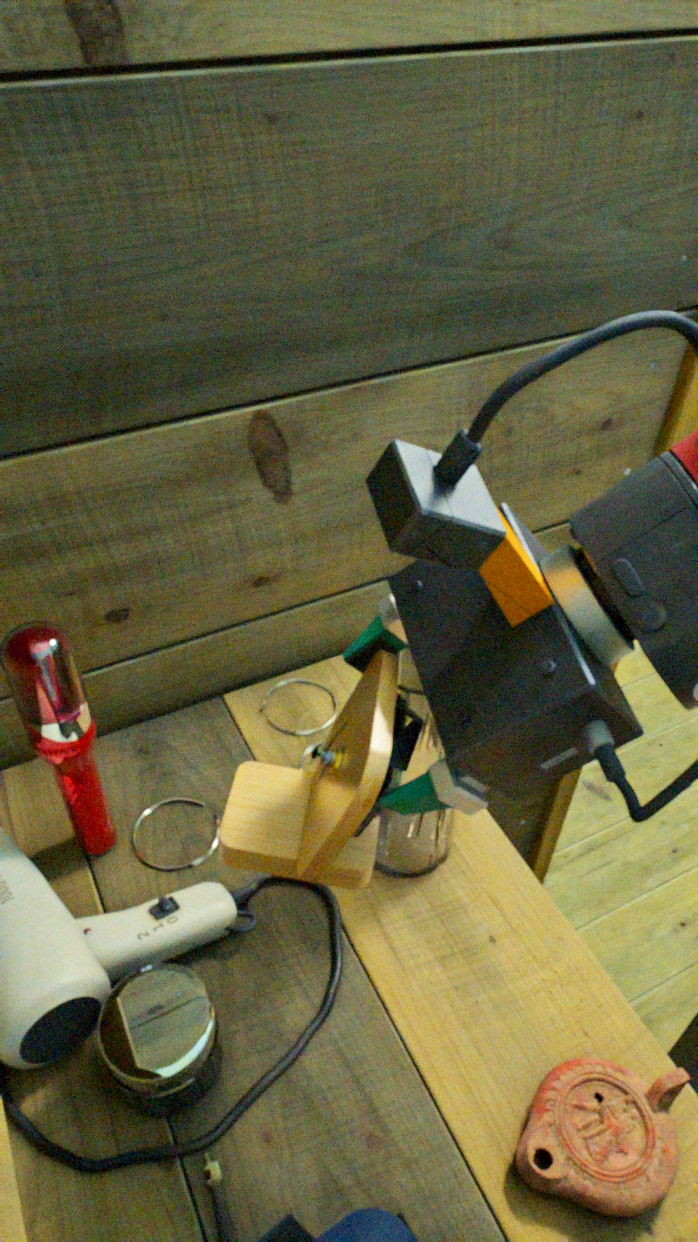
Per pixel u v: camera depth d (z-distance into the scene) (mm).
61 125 445
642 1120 492
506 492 790
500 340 673
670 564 336
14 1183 150
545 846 1344
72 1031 514
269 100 484
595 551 353
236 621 733
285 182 517
